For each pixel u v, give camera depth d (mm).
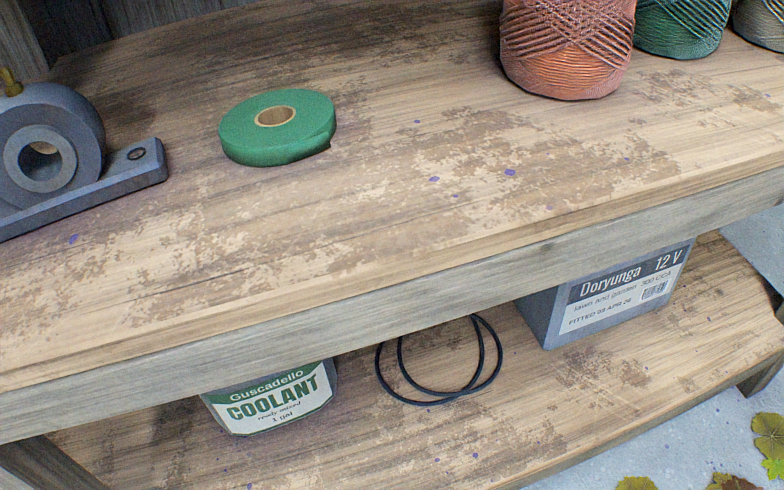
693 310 629
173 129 332
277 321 235
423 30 421
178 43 455
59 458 307
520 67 320
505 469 507
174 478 516
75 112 241
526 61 315
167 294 224
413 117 316
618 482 628
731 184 285
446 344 626
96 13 509
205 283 228
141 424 565
